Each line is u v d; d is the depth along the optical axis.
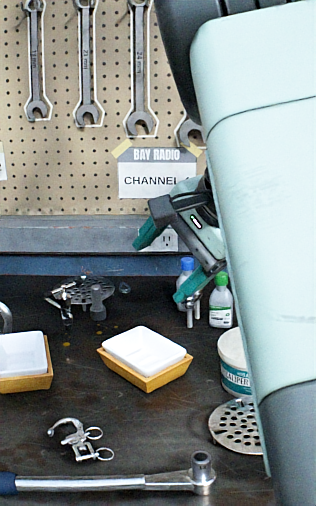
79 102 1.123
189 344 0.992
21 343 0.903
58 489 0.621
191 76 0.234
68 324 1.008
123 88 1.121
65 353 0.945
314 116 0.196
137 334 0.943
